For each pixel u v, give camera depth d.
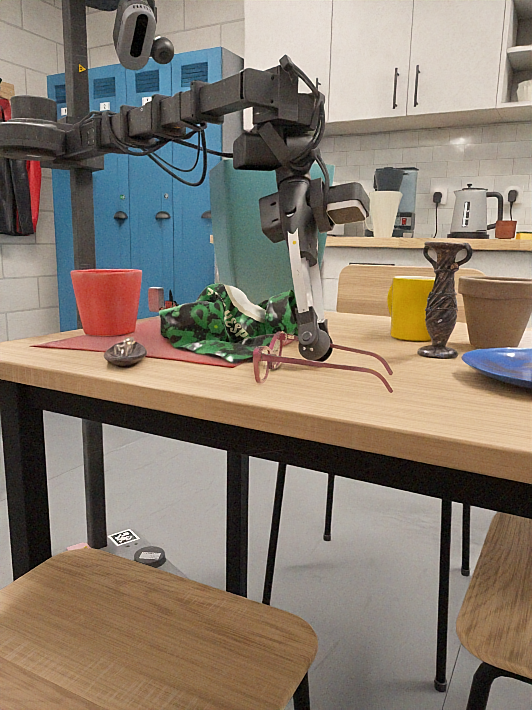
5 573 1.514
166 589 0.720
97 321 0.838
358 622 1.346
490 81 2.339
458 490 0.494
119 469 2.208
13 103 1.071
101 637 0.631
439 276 0.737
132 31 1.054
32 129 0.997
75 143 1.041
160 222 3.053
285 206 0.705
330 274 2.550
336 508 1.920
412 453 0.456
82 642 0.623
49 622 0.654
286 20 2.706
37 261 3.659
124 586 0.724
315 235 0.714
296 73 0.669
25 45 3.408
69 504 1.912
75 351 0.746
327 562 1.596
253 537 1.722
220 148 2.806
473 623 0.667
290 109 0.683
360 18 2.543
